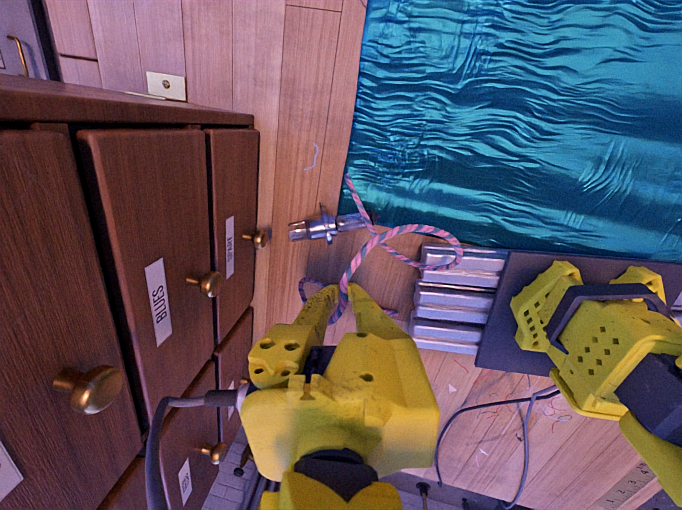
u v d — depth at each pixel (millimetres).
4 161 86
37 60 1079
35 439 113
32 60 1064
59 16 256
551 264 234
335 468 78
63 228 107
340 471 77
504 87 220
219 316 261
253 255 314
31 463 114
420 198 266
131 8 243
